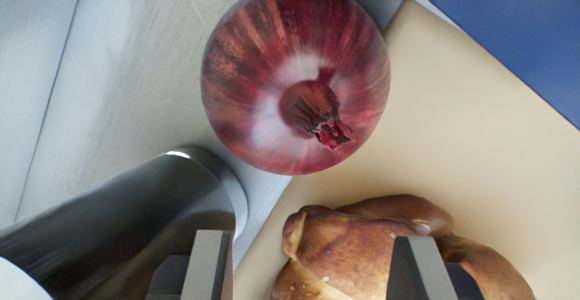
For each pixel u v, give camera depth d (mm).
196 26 279
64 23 311
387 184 265
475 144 238
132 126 328
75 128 352
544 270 247
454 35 224
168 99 307
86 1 305
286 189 292
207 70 202
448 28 224
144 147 330
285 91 190
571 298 246
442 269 100
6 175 371
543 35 130
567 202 230
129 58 308
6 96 313
